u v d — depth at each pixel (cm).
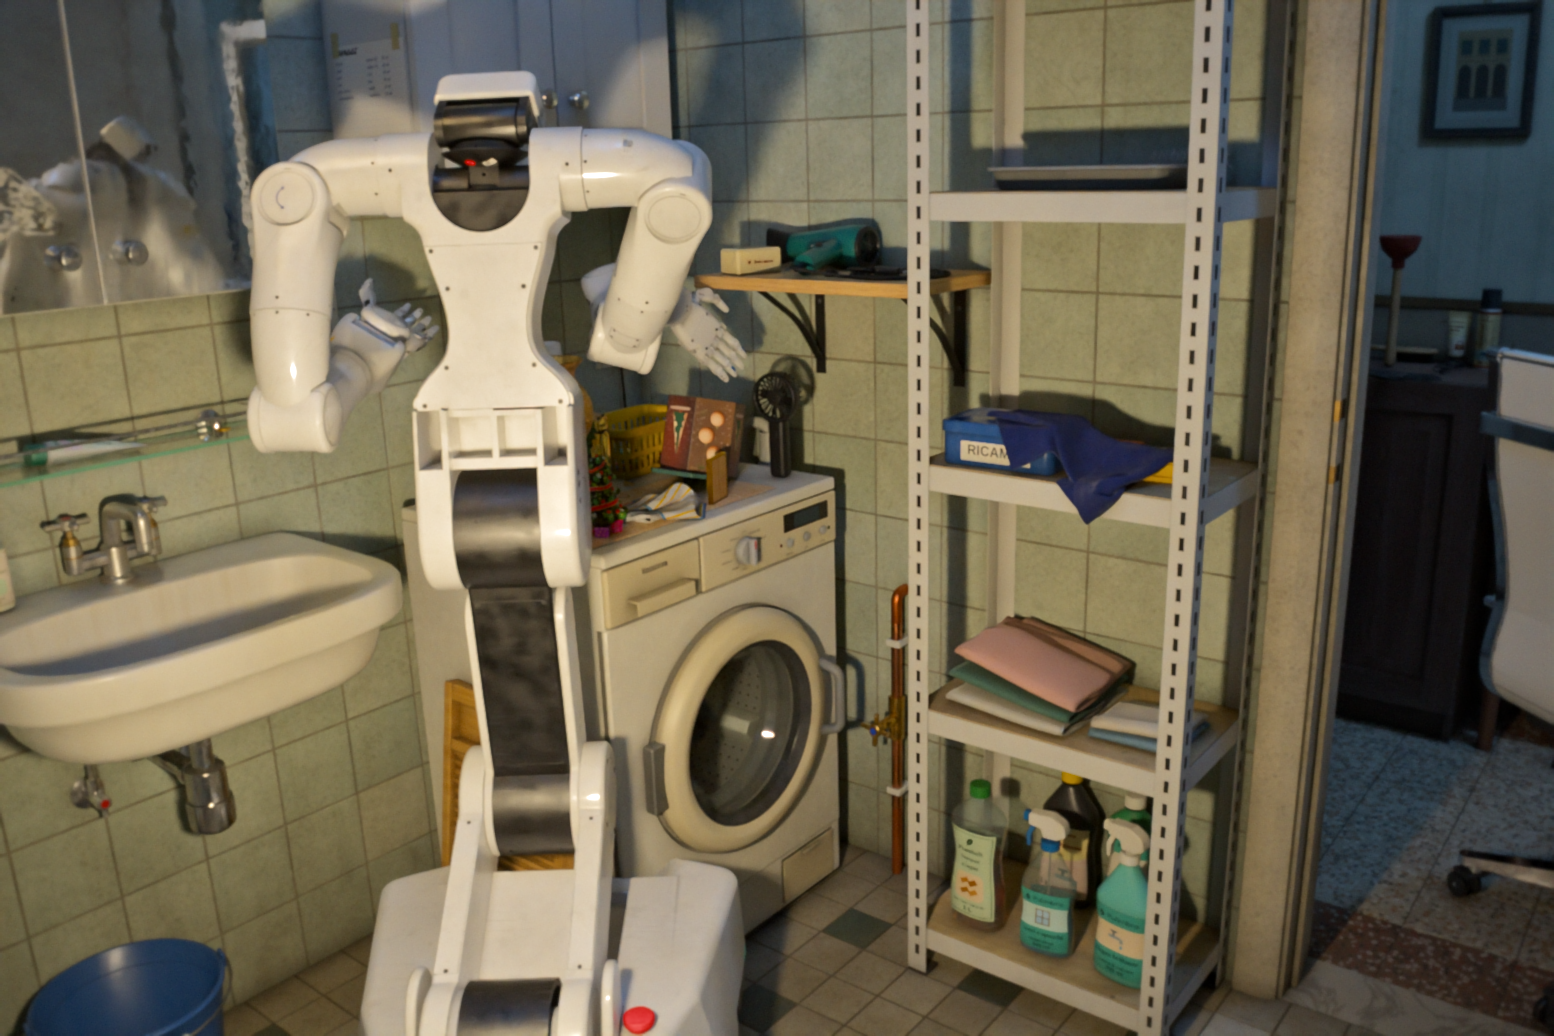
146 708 156.5
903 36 220.6
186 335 198.3
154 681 156.2
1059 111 205.9
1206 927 221.5
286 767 223.7
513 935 169.4
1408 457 298.4
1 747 184.6
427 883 191.3
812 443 254.0
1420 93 307.7
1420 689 308.5
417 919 181.9
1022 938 217.2
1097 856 233.9
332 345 172.8
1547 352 303.2
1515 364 206.3
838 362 245.5
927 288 194.6
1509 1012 210.2
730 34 243.7
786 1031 213.3
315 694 178.8
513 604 163.1
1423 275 316.9
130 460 181.1
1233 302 195.3
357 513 228.0
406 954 173.6
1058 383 217.2
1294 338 189.2
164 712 160.1
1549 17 286.8
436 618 224.1
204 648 161.1
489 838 172.6
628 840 207.0
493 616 163.6
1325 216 182.4
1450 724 307.7
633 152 152.6
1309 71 179.2
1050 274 213.6
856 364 242.9
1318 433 190.5
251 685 168.7
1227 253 194.2
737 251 222.0
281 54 203.6
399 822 245.2
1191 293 169.1
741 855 232.1
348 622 177.5
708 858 224.5
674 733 206.6
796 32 234.3
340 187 152.1
